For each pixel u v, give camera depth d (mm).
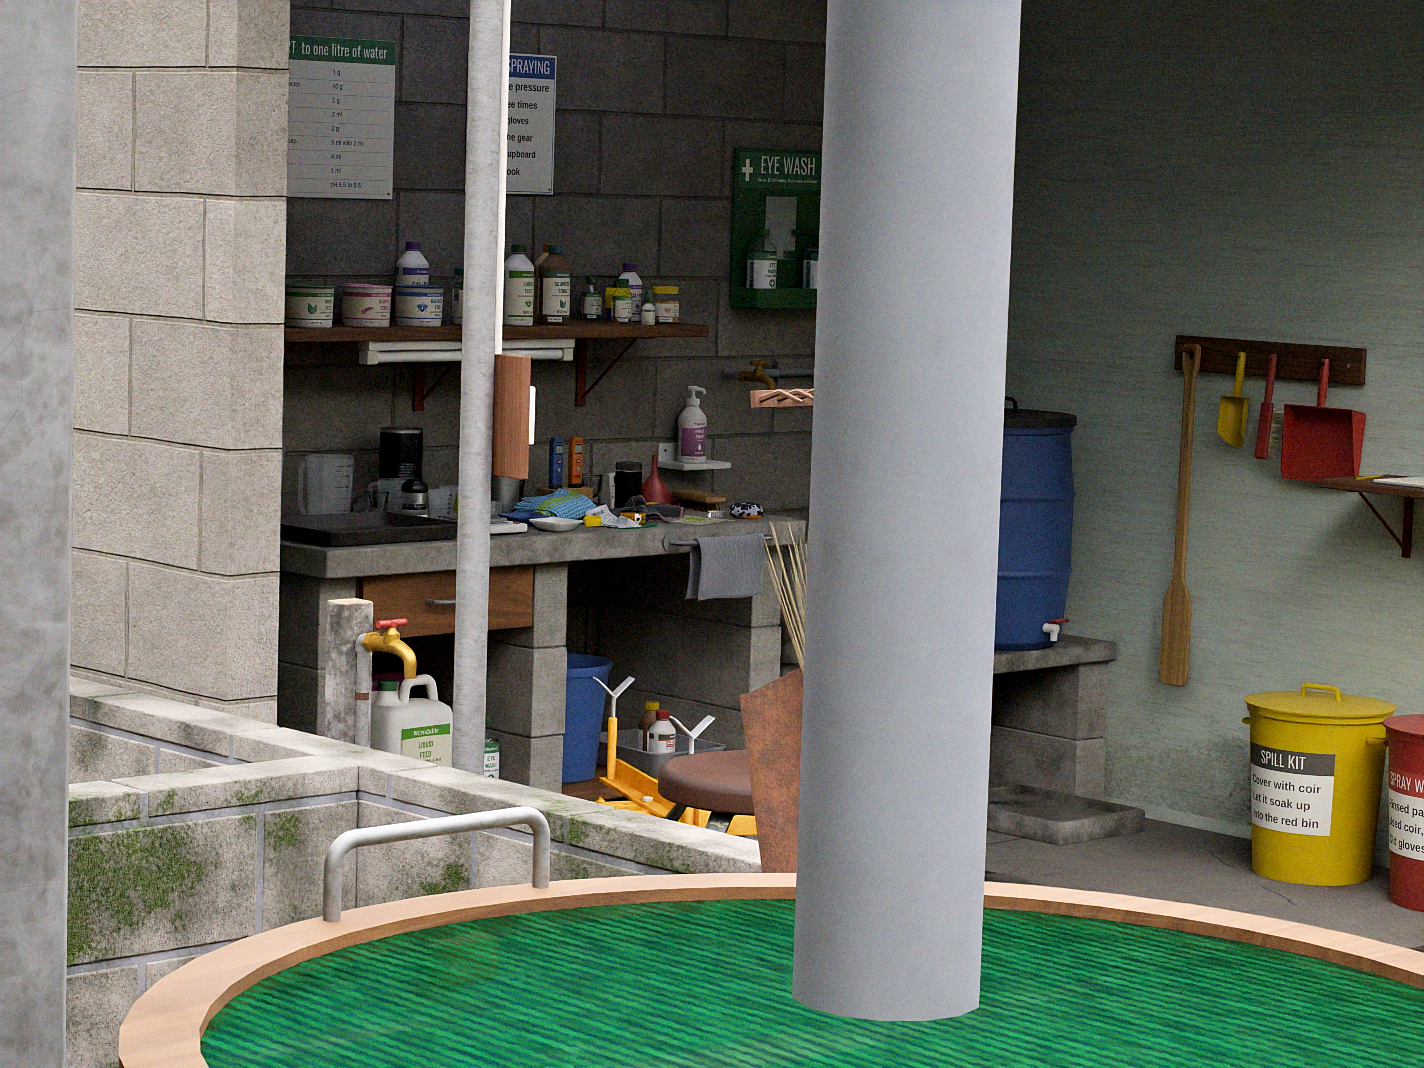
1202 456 8667
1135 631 8860
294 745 4956
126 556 5504
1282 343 8435
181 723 5147
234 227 5237
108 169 5486
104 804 4526
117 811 4542
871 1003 1093
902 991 1092
